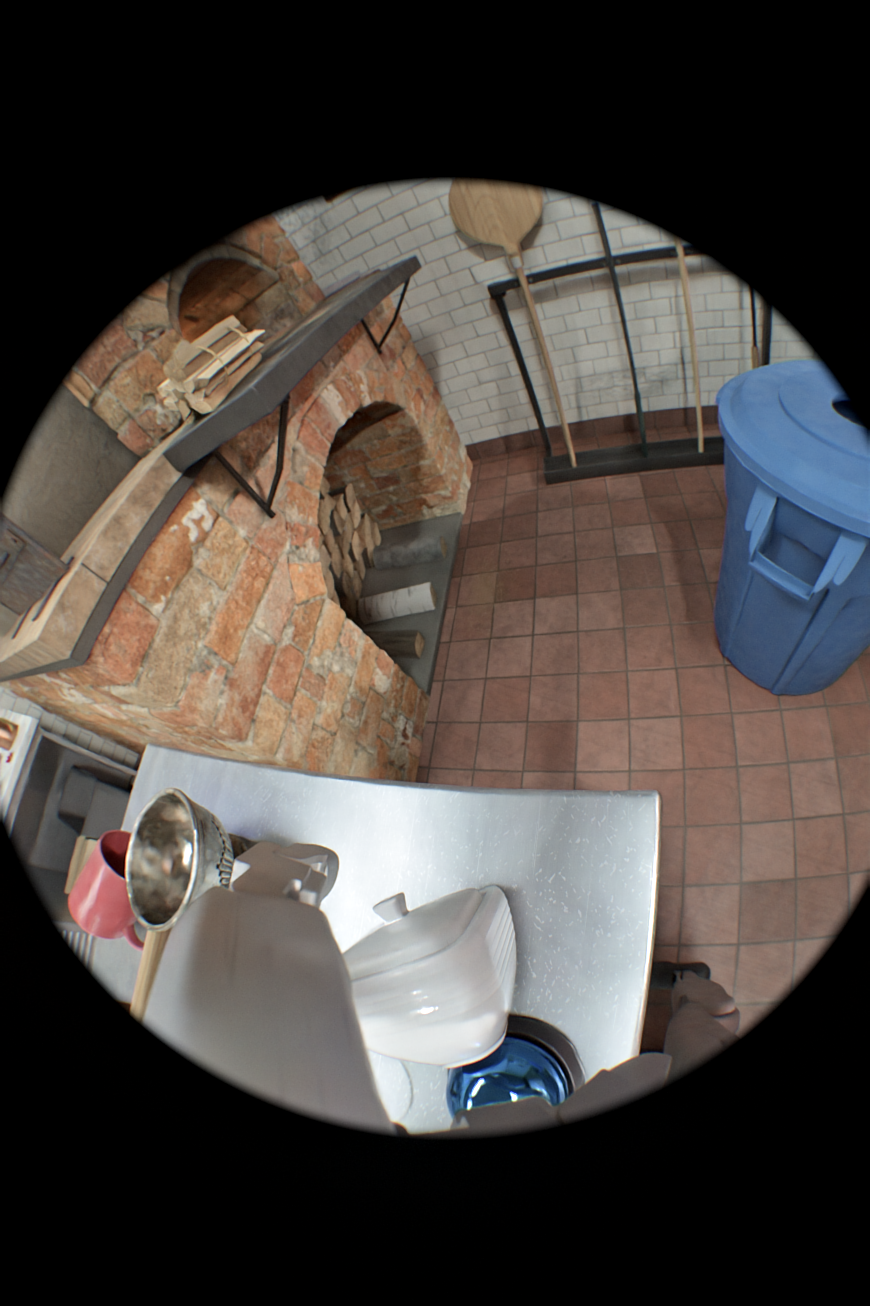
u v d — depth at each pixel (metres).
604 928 0.196
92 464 0.612
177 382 0.425
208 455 0.615
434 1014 0.134
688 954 0.744
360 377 1.085
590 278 1.120
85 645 0.425
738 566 0.790
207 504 0.633
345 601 1.687
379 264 1.175
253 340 0.501
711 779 0.934
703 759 0.969
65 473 0.580
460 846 0.256
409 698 1.286
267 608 0.774
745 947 0.689
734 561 0.805
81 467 0.599
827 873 0.675
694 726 1.022
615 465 1.558
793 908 0.679
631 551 1.387
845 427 0.432
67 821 1.150
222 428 0.479
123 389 0.503
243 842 0.317
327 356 0.934
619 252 0.999
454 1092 0.140
